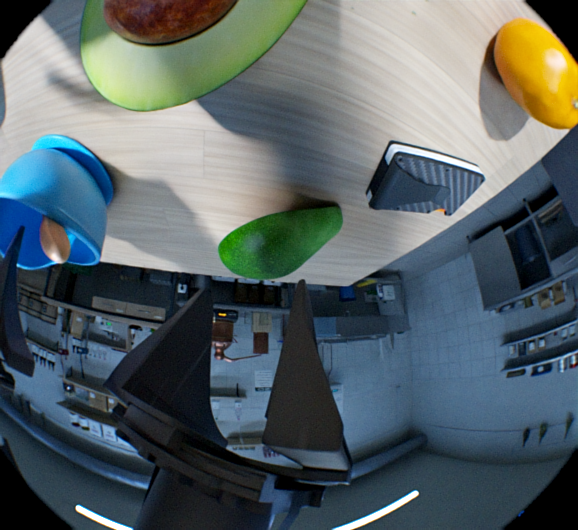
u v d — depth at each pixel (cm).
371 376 276.5
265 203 17.0
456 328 238.1
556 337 82.8
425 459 180.4
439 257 251.9
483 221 163.4
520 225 124.2
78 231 8.7
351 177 14.2
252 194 15.9
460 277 246.3
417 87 7.3
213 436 10.5
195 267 30.1
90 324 184.8
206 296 12.7
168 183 14.0
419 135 10.2
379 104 8.8
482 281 166.9
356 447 222.7
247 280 242.2
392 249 25.3
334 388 230.1
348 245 24.2
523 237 122.8
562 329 72.5
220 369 226.2
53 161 6.5
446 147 10.5
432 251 233.3
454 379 215.2
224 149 11.8
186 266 29.7
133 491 91.5
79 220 8.7
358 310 314.1
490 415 133.6
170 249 24.3
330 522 95.9
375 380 275.4
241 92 8.4
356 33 5.4
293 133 10.9
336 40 5.8
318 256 26.9
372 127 10.2
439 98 7.5
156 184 13.9
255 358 244.4
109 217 17.0
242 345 246.3
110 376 7.0
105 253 24.8
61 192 7.1
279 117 9.9
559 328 76.0
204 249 24.6
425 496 95.4
